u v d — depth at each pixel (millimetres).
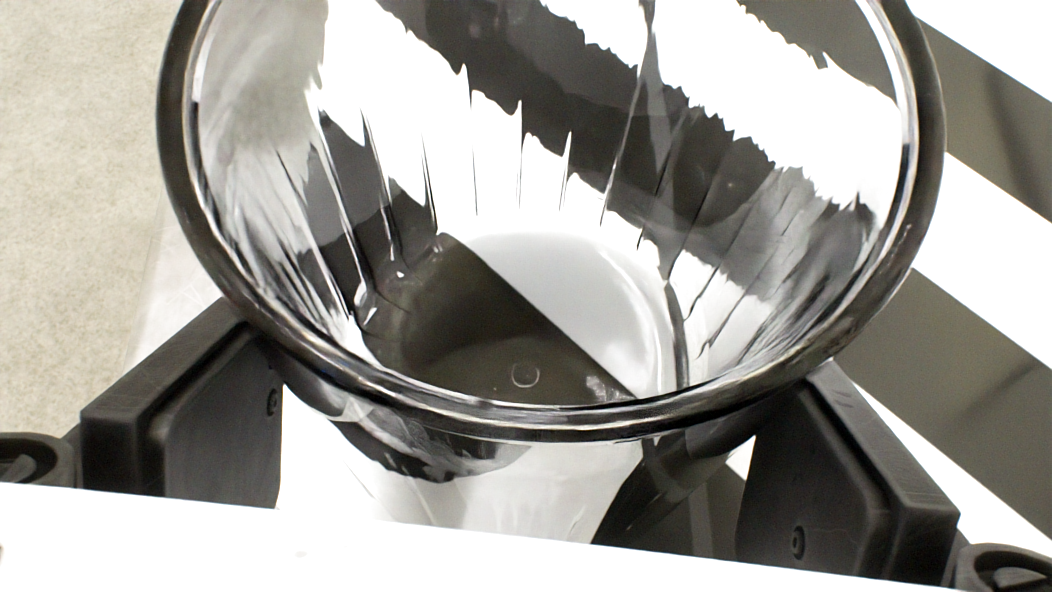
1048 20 215
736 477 161
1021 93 204
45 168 1260
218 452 93
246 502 106
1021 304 179
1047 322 177
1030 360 173
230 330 99
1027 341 175
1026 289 181
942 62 208
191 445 85
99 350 1135
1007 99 203
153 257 181
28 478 71
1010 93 204
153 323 173
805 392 102
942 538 77
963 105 202
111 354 1133
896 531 77
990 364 173
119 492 78
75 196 1240
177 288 177
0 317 1153
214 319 101
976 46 211
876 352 173
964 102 203
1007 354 174
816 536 90
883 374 171
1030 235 187
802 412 99
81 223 1220
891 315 177
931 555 77
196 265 180
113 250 1202
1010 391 170
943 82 205
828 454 90
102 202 1237
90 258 1196
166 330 173
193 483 87
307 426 163
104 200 1238
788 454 102
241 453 102
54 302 1164
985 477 162
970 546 75
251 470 106
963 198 190
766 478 110
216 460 93
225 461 96
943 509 76
